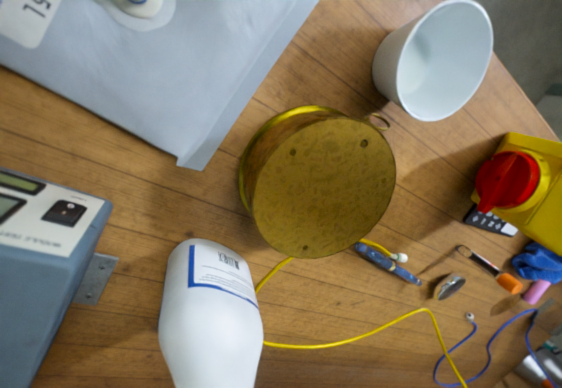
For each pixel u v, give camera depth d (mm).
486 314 498
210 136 200
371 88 227
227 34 170
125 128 181
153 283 254
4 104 163
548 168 227
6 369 158
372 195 217
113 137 188
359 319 383
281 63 198
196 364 152
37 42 146
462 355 555
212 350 160
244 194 224
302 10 180
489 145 299
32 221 151
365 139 192
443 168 294
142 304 261
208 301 181
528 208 238
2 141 171
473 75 200
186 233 240
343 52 207
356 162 198
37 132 174
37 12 141
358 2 194
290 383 409
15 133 171
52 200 173
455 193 319
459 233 358
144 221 223
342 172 198
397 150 265
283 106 213
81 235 161
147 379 312
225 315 180
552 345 984
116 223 217
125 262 235
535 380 743
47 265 137
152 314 271
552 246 226
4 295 137
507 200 251
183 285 190
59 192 183
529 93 1452
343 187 204
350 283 340
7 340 149
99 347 270
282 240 208
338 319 368
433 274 385
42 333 154
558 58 1399
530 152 241
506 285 305
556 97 1438
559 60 1407
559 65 1423
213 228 245
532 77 1407
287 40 187
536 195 229
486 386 698
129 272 241
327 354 401
